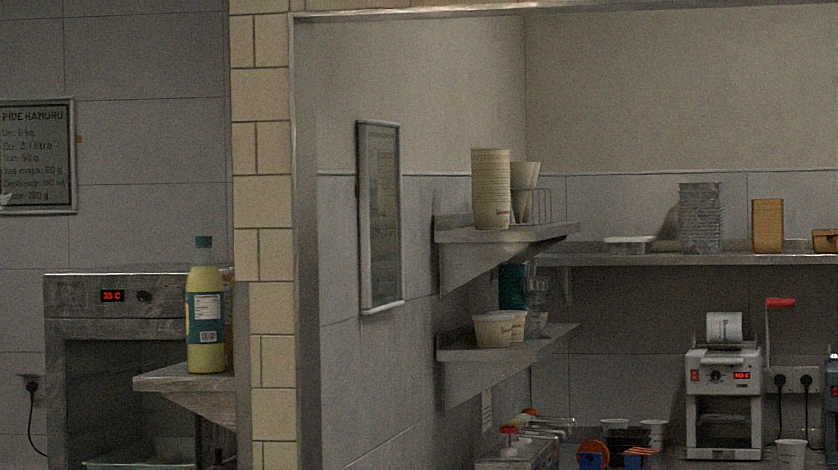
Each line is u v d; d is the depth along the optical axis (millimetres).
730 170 5783
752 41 5758
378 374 3894
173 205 6217
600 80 5871
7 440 6385
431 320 4435
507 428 4507
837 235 5490
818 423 5748
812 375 5706
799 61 5726
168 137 6213
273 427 3297
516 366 4468
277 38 3272
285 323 3286
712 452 5474
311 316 3347
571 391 5924
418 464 4271
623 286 5875
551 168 5917
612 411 5896
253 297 3298
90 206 6286
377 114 3915
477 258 4482
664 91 5825
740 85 5770
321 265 3457
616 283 5880
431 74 4472
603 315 5893
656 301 5852
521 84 5843
